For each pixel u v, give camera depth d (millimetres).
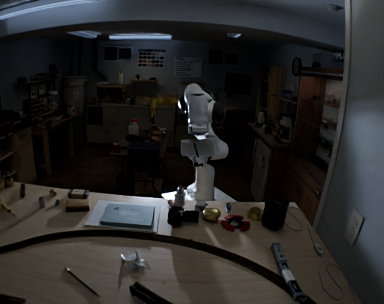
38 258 709
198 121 1101
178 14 1973
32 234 824
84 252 794
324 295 637
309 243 916
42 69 4120
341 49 2143
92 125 5165
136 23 2133
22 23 1909
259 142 3377
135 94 5550
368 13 615
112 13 1950
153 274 742
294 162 2689
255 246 909
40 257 717
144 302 624
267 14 1971
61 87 5067
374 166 651
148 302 612
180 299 649
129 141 3048
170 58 5327
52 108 4266
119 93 5338
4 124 2497
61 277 656
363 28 662
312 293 654
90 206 1094
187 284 711
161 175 4124
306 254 850
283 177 2939
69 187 3415
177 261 813
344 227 782
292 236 968
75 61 5269
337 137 880
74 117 4575
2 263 629
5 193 1069
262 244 921
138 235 922
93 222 971
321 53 2666
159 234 947
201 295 669
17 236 788
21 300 513
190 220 1067
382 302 476
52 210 1012
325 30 1998
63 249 786
